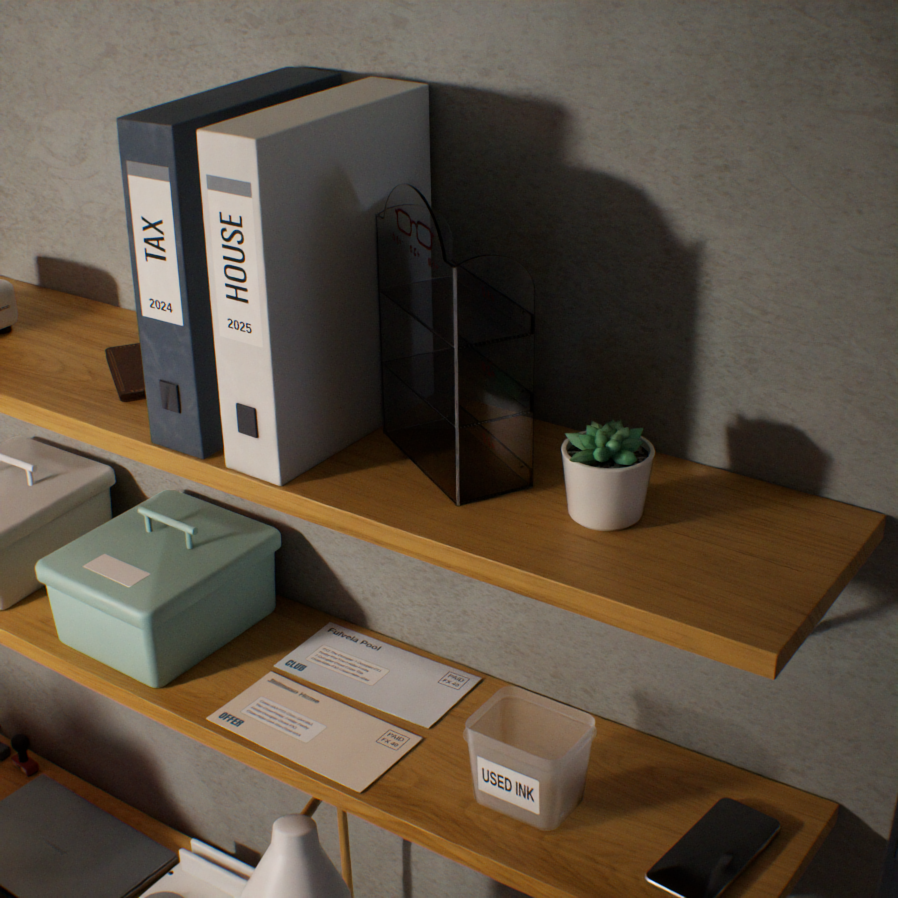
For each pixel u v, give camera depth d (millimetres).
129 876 2017
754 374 1298
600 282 1357
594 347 1390
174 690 1626
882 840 1409
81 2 1615
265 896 1532
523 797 1390
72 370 1599
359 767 1496
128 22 1584
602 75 1270
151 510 1710
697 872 1329
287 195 1243
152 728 2109
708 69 1208
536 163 1347
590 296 1370
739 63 1189
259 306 1265
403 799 1451
